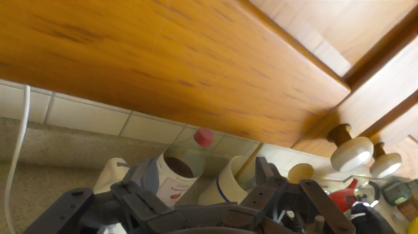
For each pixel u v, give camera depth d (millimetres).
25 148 437
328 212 134
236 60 98
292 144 173
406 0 113
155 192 172
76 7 65
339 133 178
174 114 108
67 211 113
